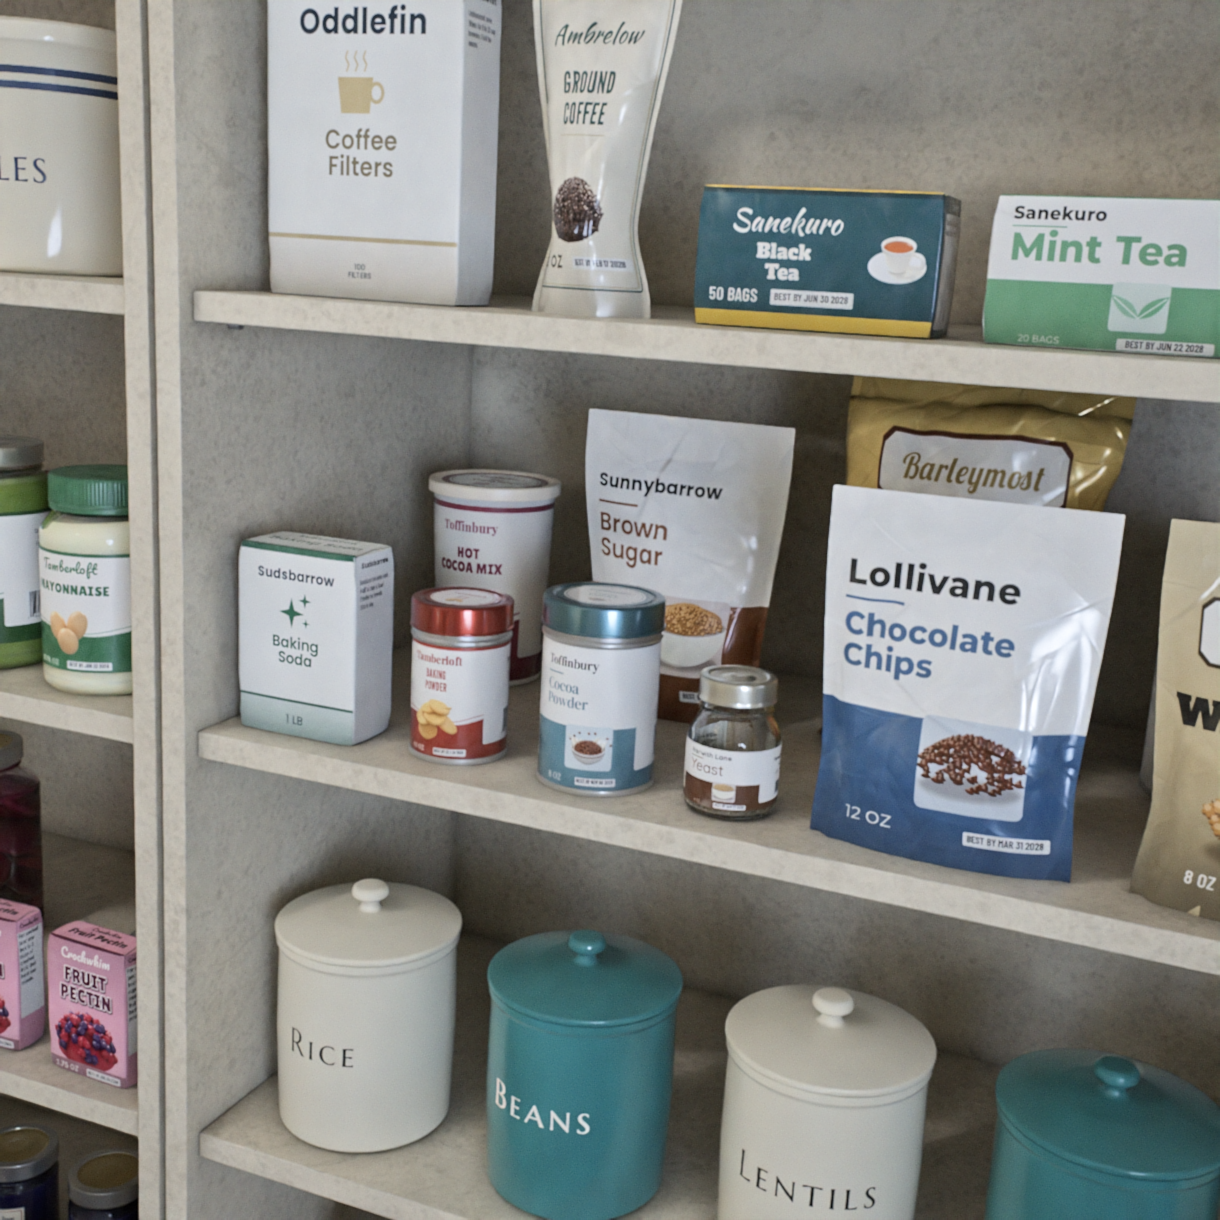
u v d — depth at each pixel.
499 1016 0.957
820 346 0.763
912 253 0.782
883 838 0.827
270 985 1.094
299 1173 1.007
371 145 0.886
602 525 1.055
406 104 0.873
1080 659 0.779
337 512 1.089
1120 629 1.085
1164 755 0.779
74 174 1.016
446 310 0.843
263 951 1.079
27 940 1.115
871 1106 0.866
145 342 0.913
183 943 0.993
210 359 0.932
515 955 0.994
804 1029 0.910
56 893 1.395
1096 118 1.028
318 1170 1.001
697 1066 1.154
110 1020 1.075
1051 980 1.155
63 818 1.526
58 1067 1.108
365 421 1.107
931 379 0.745
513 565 1.081
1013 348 0.741
